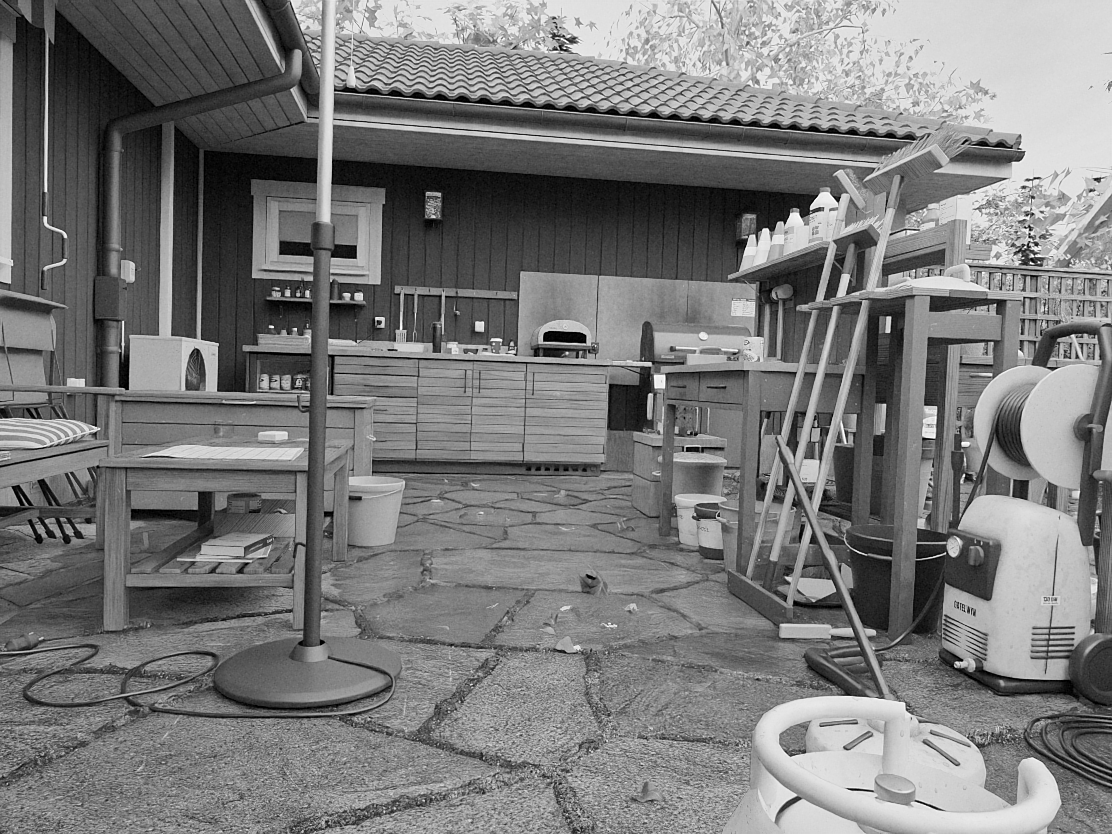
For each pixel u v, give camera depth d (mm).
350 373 6450
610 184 6720
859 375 2870
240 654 1895
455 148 5970
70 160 4085
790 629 2284
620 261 6762
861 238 2546
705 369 3189
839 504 3597
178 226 5790
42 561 2887
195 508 3784
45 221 3620
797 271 3458
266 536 2447
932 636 2342
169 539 3348
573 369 6094
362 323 6485
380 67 6306
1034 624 1882
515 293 6624
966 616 2005
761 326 3820
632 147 5772
